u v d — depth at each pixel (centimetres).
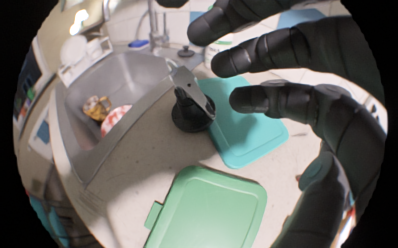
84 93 31.7
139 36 46.4
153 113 20.7
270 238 9.1
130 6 30.4
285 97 5.8
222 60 7.8
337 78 17.0
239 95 8.3
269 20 20.4
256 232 9.4
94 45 28.0
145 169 15.0
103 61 35.7
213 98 22.2
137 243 8.3
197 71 29.3
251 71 7.6
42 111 42.2
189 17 31.0
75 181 11.1
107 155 15.1
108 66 37.5
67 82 26.1
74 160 13.1
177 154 16.7
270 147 16.7
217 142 16.9
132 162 15.3
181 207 11.7
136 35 46.4
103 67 35.4
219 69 8.3
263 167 16.0
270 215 11.5
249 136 17.9
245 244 8.5
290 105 5.6
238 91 8.4
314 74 23.4
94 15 36.8
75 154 13.8
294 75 28.9
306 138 19.3
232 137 17.7
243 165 15.1
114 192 12.2
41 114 40.3
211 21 5.2
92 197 10.7
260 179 14.9
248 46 6.3
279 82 6.6
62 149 13.6
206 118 17.7
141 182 13.8
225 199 12.5
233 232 9.9
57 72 52.7
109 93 44.3
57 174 64.1
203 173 14.2
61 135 15.0
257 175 15.3
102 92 40.5
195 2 24.9
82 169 12.7
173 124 19.6
